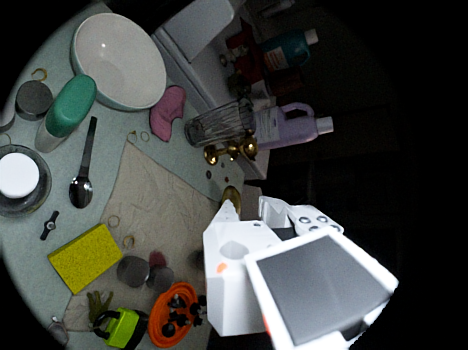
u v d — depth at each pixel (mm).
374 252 5272
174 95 384
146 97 306
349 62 2027
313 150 2703
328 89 2436
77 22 246
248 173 818
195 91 528
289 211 105
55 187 228
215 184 513
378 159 3174
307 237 58
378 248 5037
